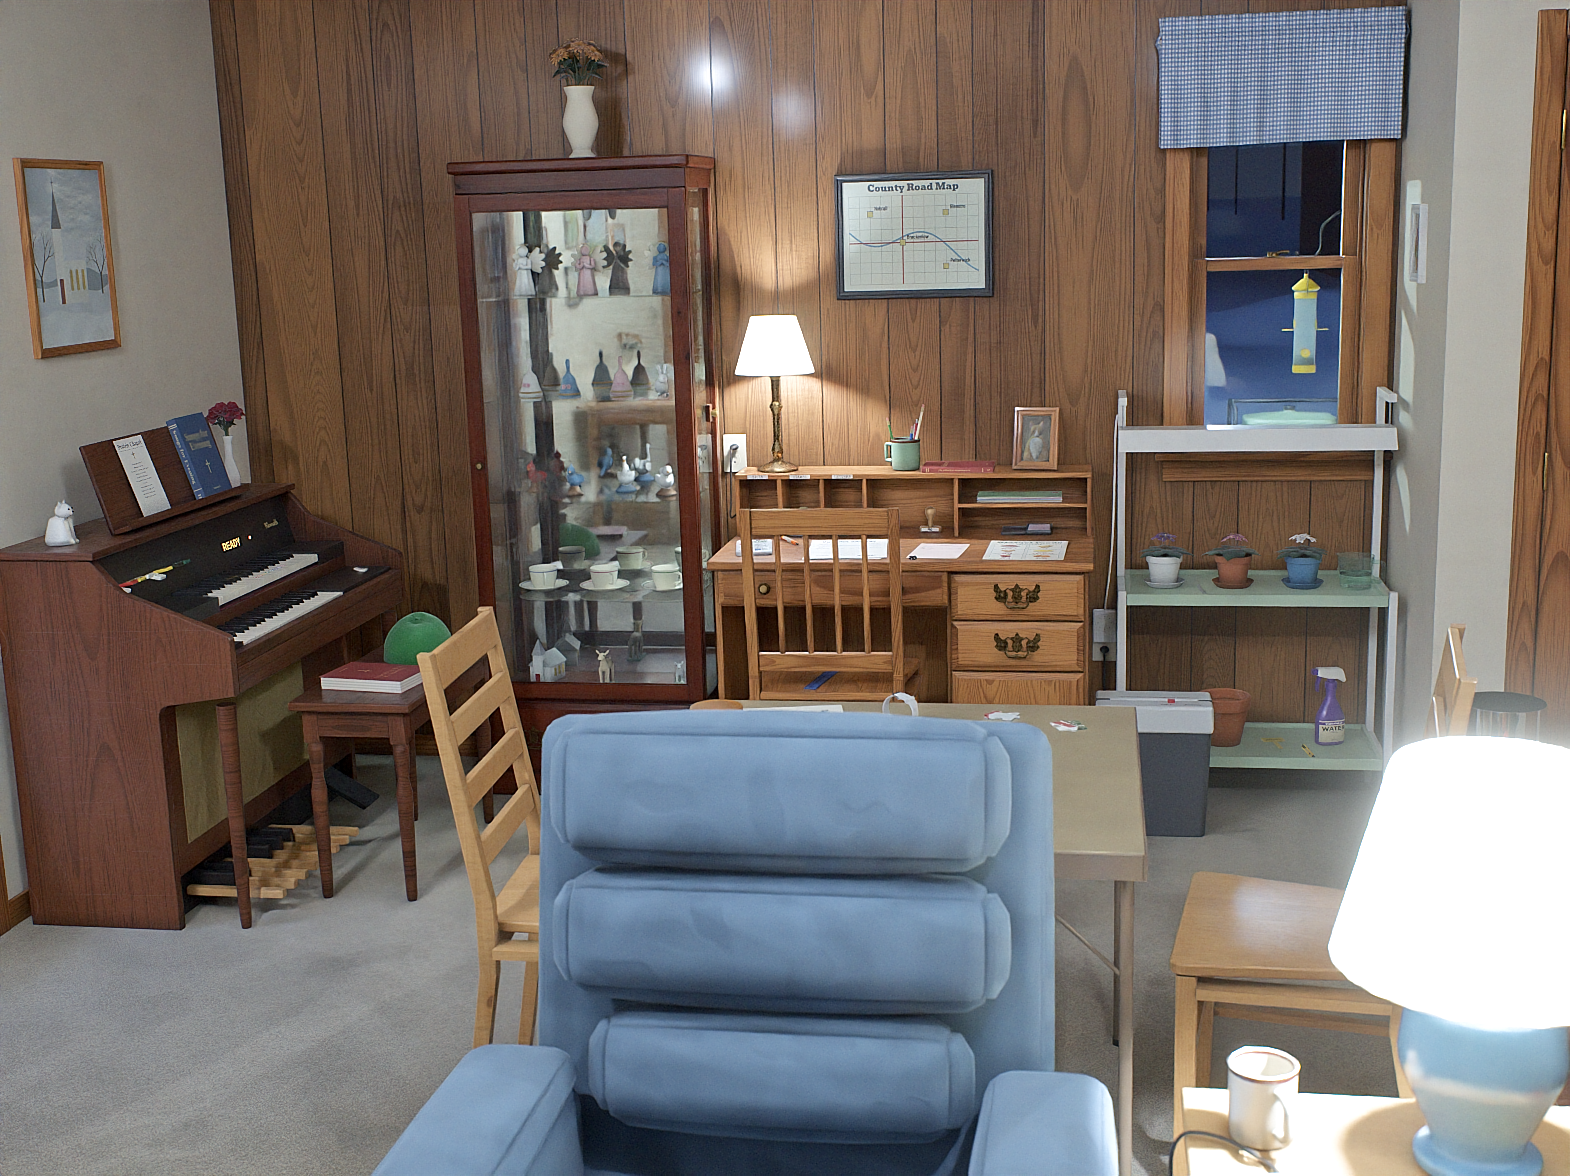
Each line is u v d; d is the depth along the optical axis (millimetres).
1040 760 2355
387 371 5693
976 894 2271
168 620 4335
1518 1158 2077
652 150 5413
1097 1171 2045
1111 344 5298
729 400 5525
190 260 5449
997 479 5367
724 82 5337
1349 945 2054
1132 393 5319
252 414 5799
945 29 5201
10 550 4393
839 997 2279
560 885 2457
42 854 4522
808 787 2251
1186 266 5203
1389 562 5243
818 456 5513
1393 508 5176
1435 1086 2043
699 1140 2423
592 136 5208
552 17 5385
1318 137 4988
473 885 3260
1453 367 4417
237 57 5574
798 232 5388
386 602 5271
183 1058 3803
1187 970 3020
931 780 2231
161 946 4405
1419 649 4749
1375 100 4943
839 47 5261
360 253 5631
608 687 5363
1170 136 5053
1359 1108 2258
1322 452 5227
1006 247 5294
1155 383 5299
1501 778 2147
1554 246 4313
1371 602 4923
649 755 2291
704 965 2293
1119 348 5296
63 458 4785
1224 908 3252
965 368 5384
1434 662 4566
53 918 4554
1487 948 1922
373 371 5700
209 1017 3998
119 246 5054
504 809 3466
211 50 5572
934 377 5405
